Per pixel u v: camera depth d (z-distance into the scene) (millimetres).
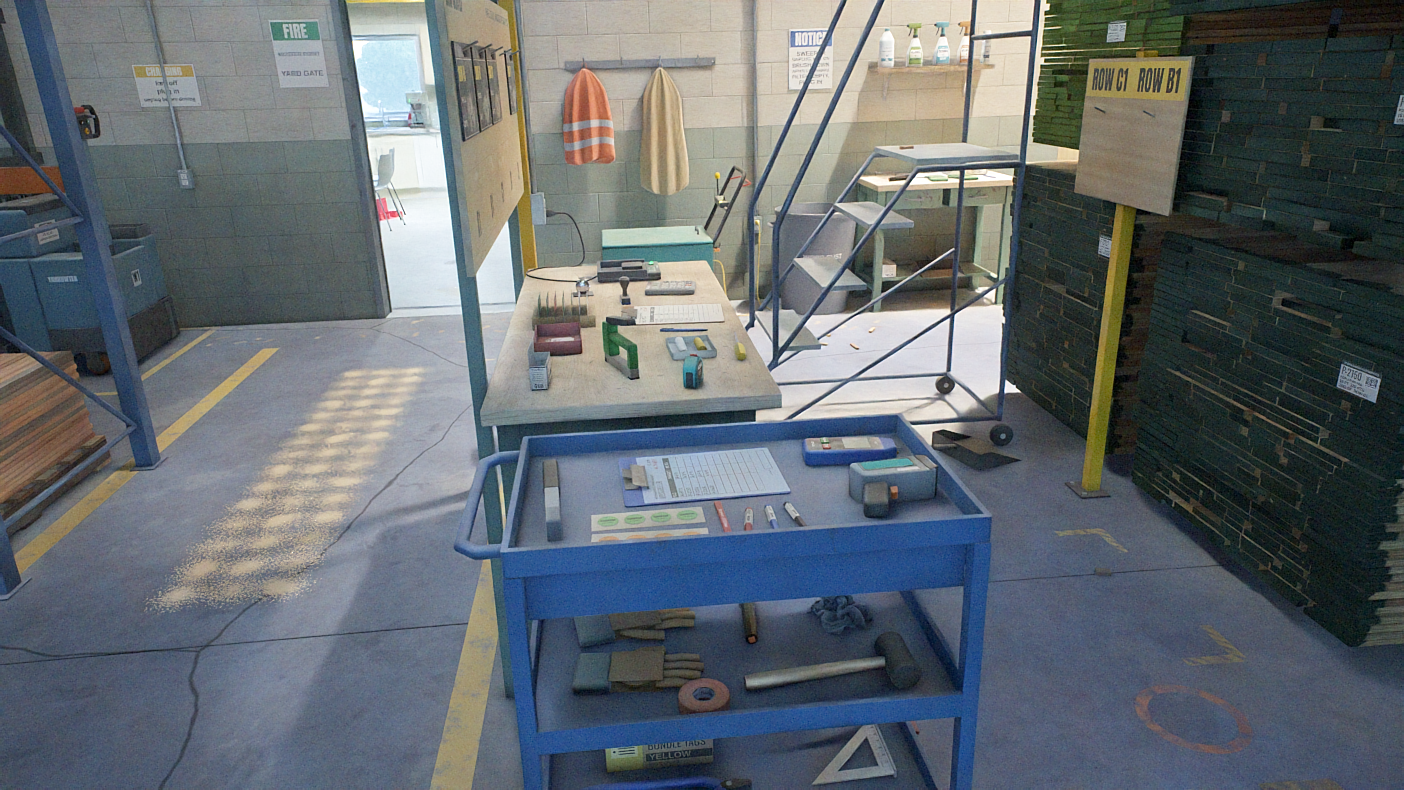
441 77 2022
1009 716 2436
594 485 1824
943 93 6453
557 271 3553
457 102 1966
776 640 1922
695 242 5854
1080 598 2951
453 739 2410
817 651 1883
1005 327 3970
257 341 6083
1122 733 2368
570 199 6433
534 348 2493
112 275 3924
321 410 4800
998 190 6156
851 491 1739
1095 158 3423
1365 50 2461
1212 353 3051
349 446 4325
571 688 1793
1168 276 3207
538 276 3476
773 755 2075
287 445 4359
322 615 2982
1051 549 3245
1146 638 2745
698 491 1777
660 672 1790
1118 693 2514
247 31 5899
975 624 1630
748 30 6190
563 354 2508
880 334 5836
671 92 6225
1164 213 3026
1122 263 3349
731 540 1528
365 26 12480
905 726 2107
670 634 1952
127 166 6089
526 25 6044
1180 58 2905
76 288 5241
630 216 6513
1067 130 4034
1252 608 2880
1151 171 3084
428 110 12782
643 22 6108
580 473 1880
